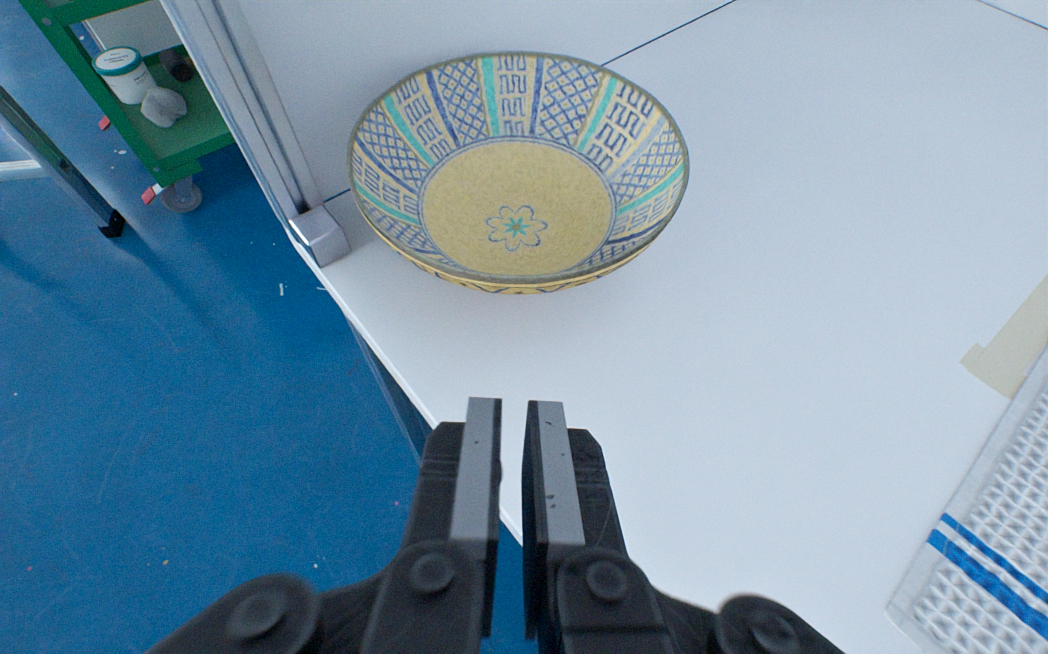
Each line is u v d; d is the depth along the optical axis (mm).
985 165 439
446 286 362
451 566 62
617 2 461
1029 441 306
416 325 345
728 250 384
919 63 519
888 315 355
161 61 1442
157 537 982
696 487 291
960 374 332
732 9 568
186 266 1326
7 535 980
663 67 507
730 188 419
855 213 406
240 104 284
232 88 276
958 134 460
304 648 54
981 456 301
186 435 1089
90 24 1441
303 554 971
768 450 303
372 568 960
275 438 1089
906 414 317
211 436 1089
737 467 297
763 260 379
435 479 84
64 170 1219
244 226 1401
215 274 1314
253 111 298
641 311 354
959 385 328
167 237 1376
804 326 349
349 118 367
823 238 392
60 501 1014
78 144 1564
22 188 1462
